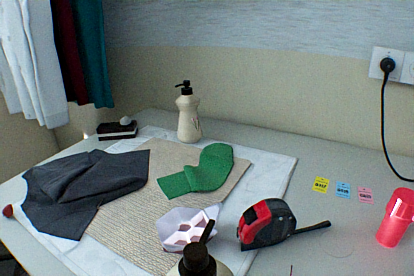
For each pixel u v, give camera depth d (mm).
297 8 605
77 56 756
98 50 855
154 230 410
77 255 356
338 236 384
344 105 651
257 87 761
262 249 374
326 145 677
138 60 946
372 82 588
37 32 596
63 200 452
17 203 462
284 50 672
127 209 457
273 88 737
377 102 601
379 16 513
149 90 983
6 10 611
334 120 683
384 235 345
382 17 511
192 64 838
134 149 674
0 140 1255
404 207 307
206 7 726
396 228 326
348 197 471
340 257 344
